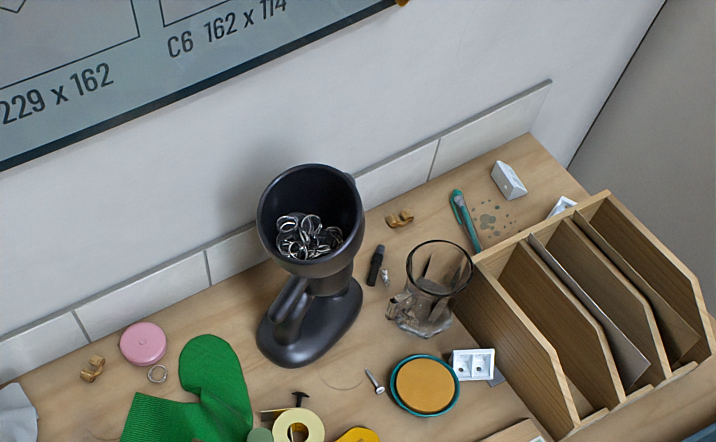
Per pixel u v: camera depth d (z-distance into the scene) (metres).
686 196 0.924
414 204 0.873
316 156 0.737
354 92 0.685
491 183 0.883
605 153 1.006
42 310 0.720
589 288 0.749
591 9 0.780
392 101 0.728
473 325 0.777
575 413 0.692
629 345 0.662
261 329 0.787
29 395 0.775
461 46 0.714
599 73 0.900
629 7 0.815
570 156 1.057
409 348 0.789
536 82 0.841
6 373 0.767
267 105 0.638
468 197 0.875
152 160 0.622
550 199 0.870
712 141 0.862
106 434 0.754
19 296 0.685
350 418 0.755
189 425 0.753
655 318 0.708
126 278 0.745
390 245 0.848
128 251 0.709
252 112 0.636
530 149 0.903
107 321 0.779
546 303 0.733
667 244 0.983
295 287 0.694
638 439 0.740
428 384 0.749
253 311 0.814
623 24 0.837
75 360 0.792
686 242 0.955
